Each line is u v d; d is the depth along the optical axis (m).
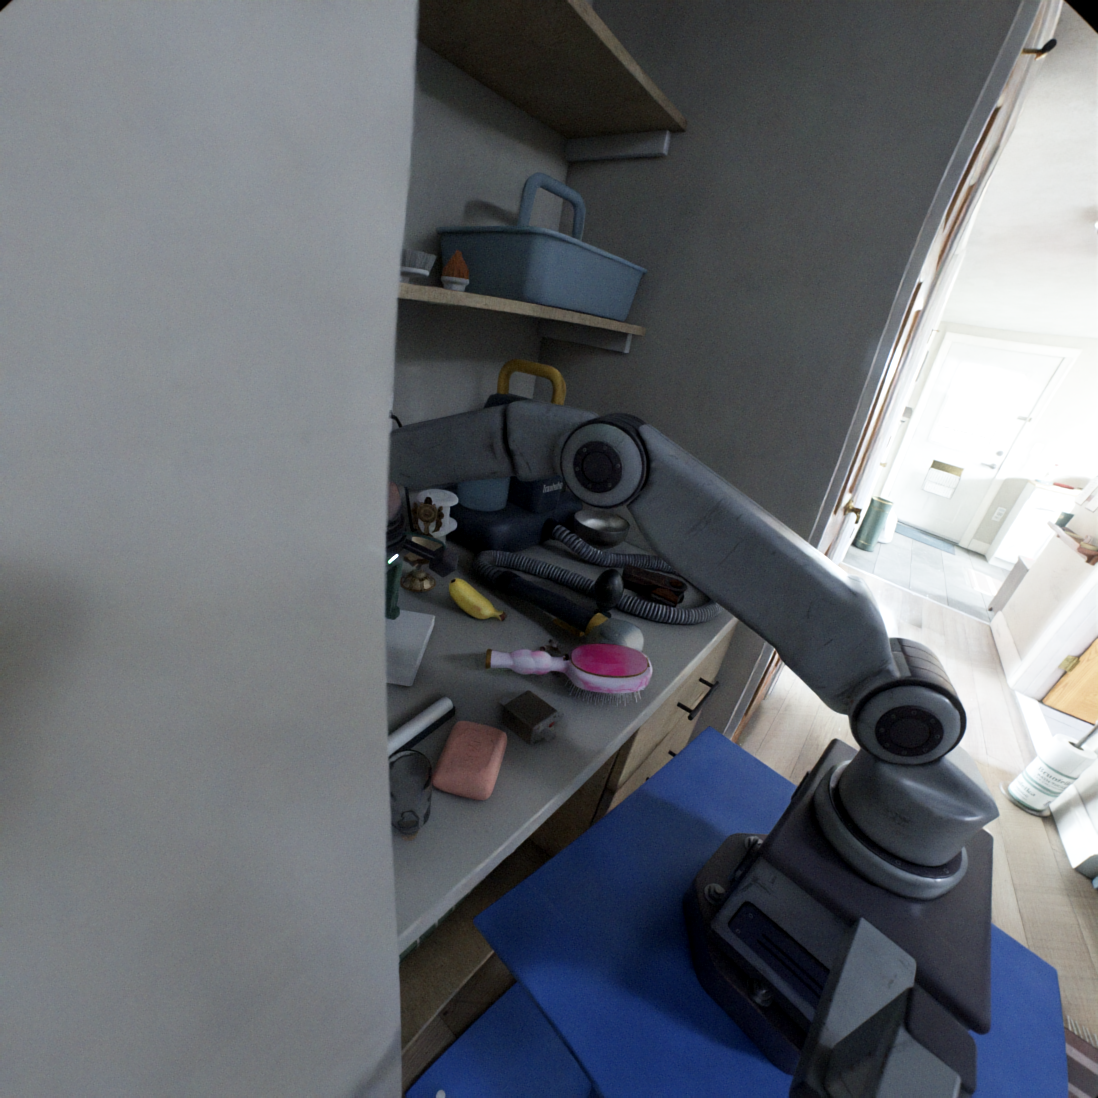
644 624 0.823
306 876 0.133
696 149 0.790
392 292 0.086
